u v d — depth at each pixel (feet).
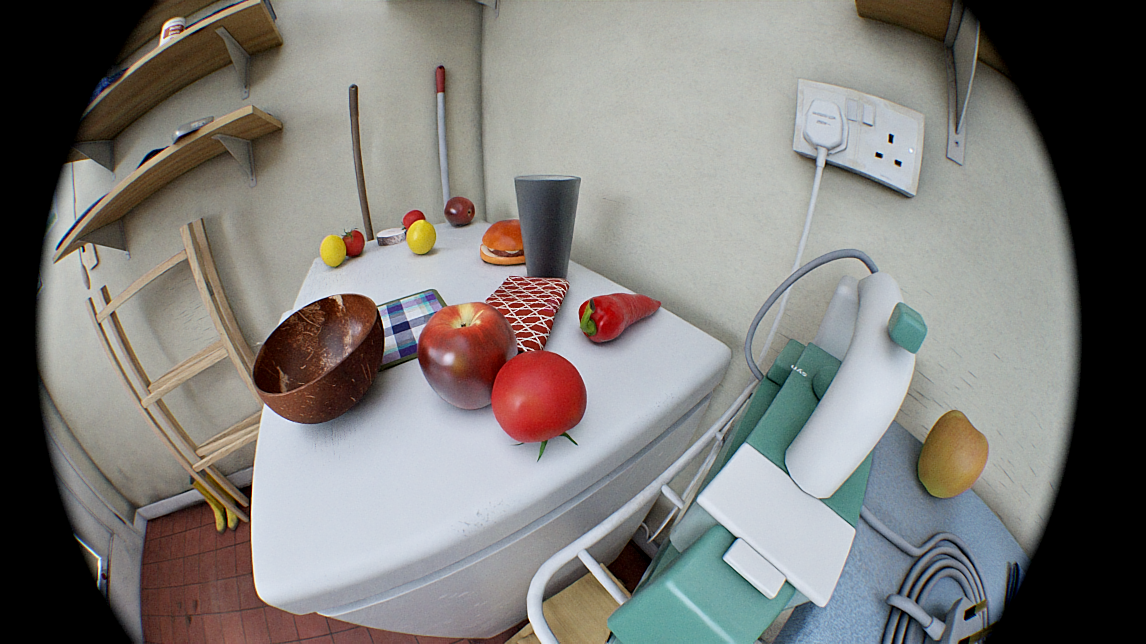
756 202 0.995
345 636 1.448
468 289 1.348
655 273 1.612
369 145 2.165
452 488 0.563
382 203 2.550
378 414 0.714
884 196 0.528
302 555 0.356
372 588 0.410
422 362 0.645
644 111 1.245
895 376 0.171
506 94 2.158
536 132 2.030
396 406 0.745
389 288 1.376
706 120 1.012
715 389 1.487
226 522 1.840
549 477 0.608
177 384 1.220
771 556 0.201
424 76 2.078
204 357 1.517
